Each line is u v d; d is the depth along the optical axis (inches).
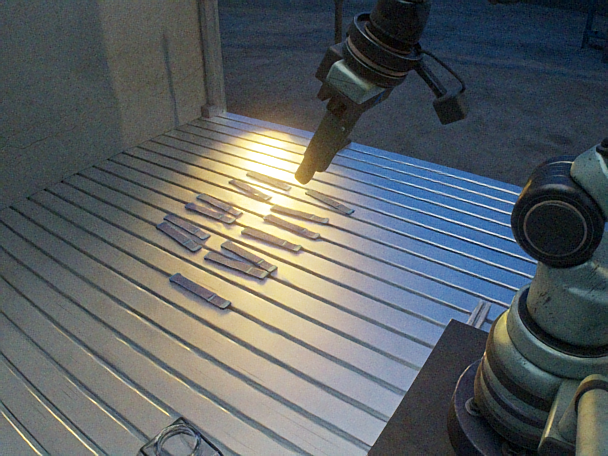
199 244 35.92
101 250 35.11
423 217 38.54
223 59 207.70
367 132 133.02
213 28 53.55
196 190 42.78
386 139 128.79
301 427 22.64
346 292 31.01
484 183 43.40
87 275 32.58
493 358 17.57
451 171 45.46
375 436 22.14
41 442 21.40
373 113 146.01
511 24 294.00
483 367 18.82
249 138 52.60
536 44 242.20
